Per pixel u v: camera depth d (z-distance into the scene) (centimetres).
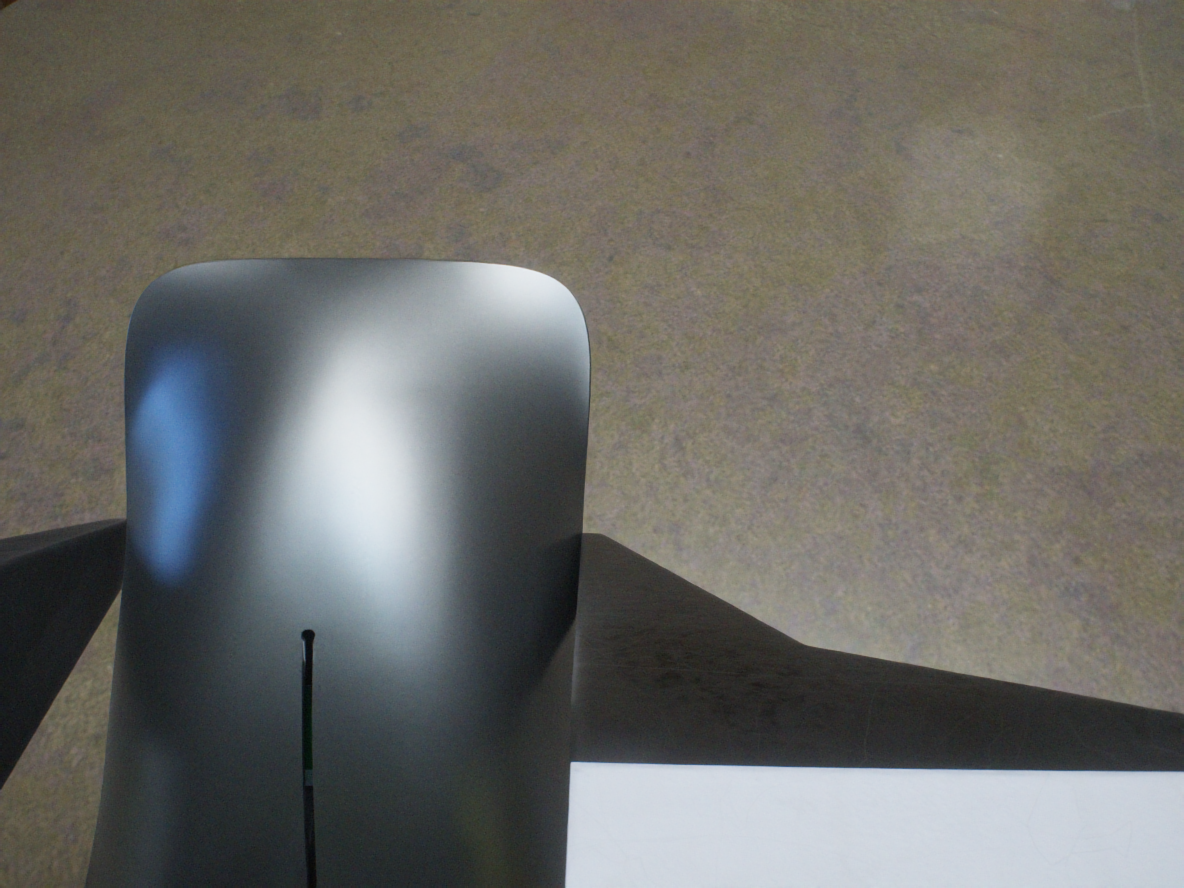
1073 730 5.1
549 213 28.5
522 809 9.1
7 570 8.3
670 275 26.6
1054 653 19.0
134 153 31.7
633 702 5.3
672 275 26.5
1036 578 20.1
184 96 33.8
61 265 28.2
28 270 28.1
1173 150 29.2
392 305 9.9
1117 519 20.9
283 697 8.4
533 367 10.3
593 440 23.0
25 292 27.5
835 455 22.4
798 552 20.7
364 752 8.5
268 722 8.4
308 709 10.9
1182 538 20.5
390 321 9.8
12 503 22.6
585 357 10.6
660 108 31.8
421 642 8.6
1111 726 5.1
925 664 19.0
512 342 10.3
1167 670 18.6
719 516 21.4
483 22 36.1
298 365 9.4
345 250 27.9
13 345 26.1
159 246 28.5
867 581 20.2
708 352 24.6
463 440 9.4
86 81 34.9
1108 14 34.5
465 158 30.5
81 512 22.3
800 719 5.1
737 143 30.3
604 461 22.6
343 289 10.0
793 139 30.4
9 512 22.4
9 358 25.8
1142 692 18.4
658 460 22.5
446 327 10.0
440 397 9.5
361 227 28.6
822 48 33.8
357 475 8.8
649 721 5.1
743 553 20.8
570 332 10.6
